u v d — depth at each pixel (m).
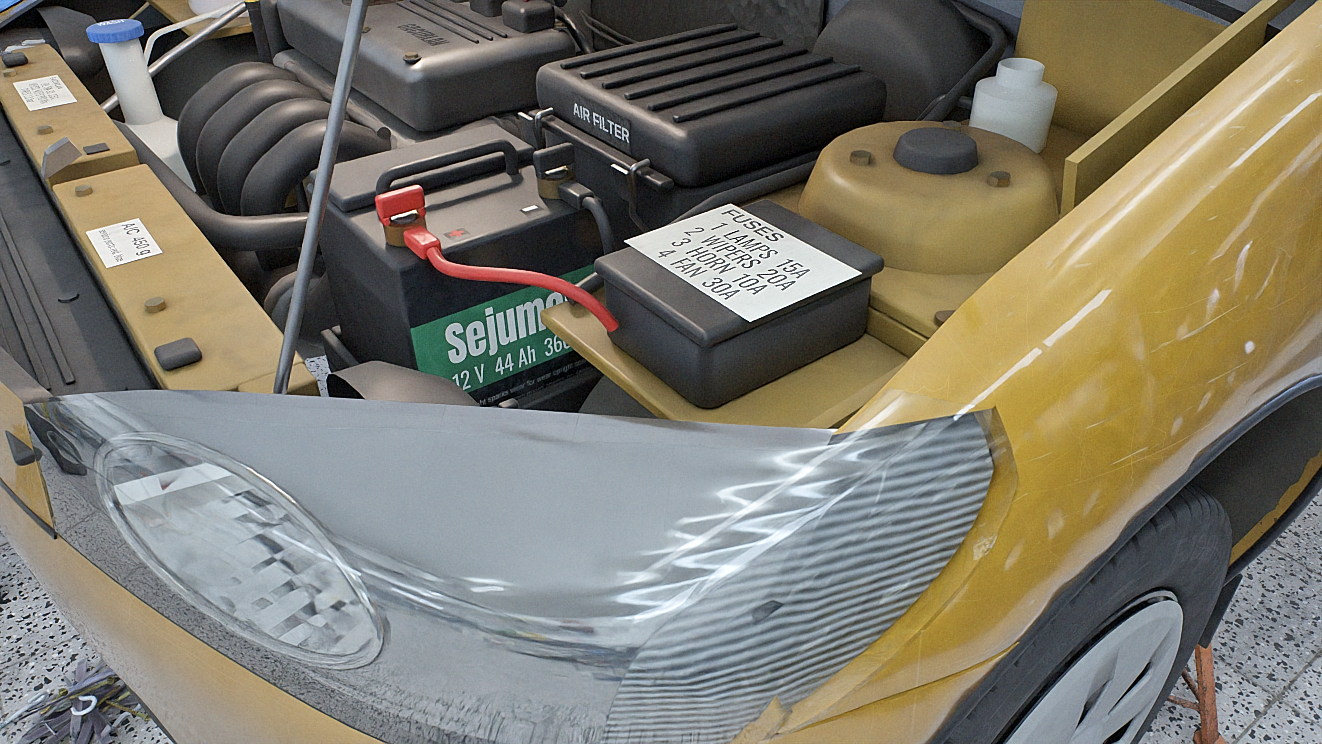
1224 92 0.568
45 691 1.412
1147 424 0.523
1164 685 1.001
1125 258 0.521
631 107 0.807
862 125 0.866
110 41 1.084
